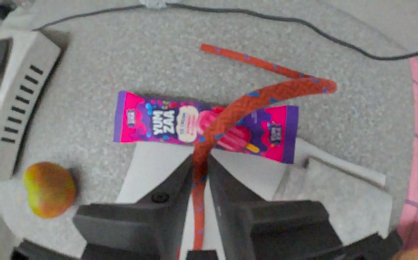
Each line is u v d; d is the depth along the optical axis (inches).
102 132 8.27
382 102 7.09
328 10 8.74
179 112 6.66
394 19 6.64
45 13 12.44
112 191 7.53
